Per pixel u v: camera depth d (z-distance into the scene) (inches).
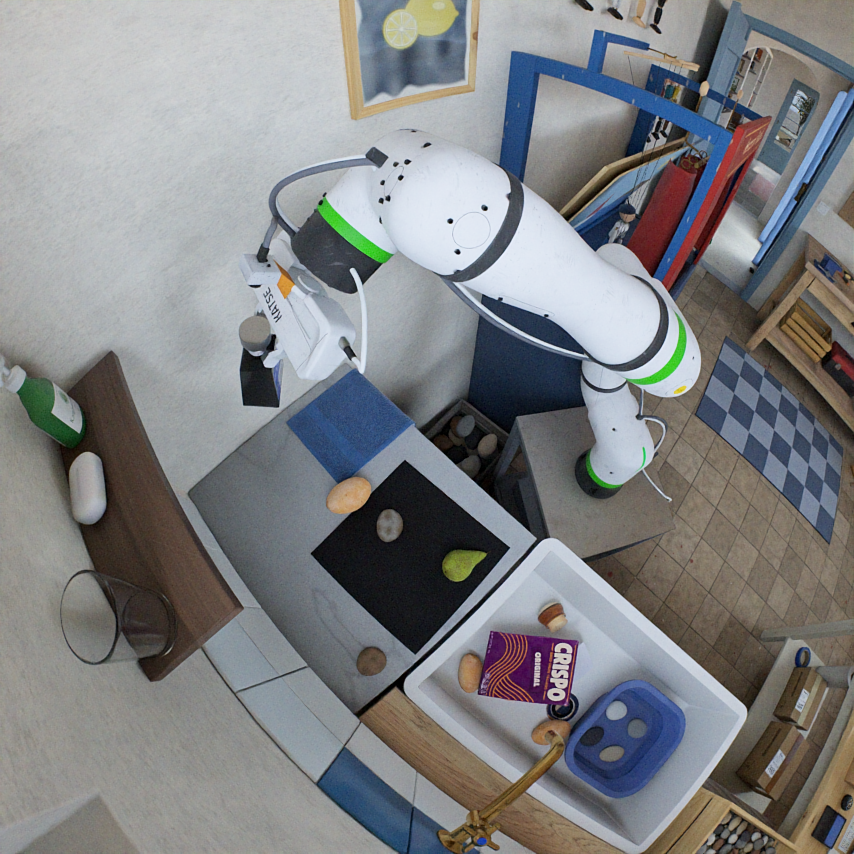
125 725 6.74
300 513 31.06
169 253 17.43
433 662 25.58
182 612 11.01
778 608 52.71
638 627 26.24
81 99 7.61
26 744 3.19
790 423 73.42
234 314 24.37
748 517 62.87
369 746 19.61
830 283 52.50
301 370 15.78
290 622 26.71
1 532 6.90
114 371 16.17
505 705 30.72
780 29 31.10
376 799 13.67
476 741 22.39
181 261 18.43
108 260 14.47
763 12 30.87
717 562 59.09
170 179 14.38
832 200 51.12
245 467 32.92
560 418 44.23
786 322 73.68
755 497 64.89
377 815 12.18
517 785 14.83
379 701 23.70
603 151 45.48
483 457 66.81
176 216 16.22
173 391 24.04
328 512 31.17
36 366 13.73
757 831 14.13
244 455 33.48
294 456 33.52
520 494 57.11
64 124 7.79
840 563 54.85
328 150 20.43
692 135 53.41
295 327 15.93
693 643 52.14
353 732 20.70
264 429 34.77
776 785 25.30
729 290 96.92
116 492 13.04
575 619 34.74
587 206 33.31
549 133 34.41
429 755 21.55
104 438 14.27
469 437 68.02
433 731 22.56
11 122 5.69
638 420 32.96
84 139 9.11
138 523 12.48
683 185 21.63
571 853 16.02
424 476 32.66
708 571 58.43
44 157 8.03
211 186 16.61
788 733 29.71
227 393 28.69
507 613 35.32
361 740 19.65
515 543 30.03
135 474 13.48
